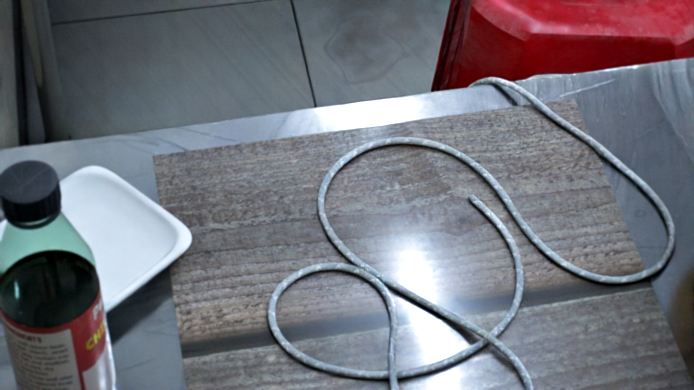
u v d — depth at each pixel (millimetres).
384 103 1232
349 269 1107
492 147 1198
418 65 2383
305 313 1084
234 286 1099
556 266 1118
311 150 1192
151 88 2336
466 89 1245
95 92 2327
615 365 1059
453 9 2051
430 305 1085
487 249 1128
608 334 1077
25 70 2357
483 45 1804
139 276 1092
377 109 1227
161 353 1061
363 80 2358
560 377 1051
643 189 1171
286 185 1166
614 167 1190
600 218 1151
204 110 2306
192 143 1198
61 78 2346
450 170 1181
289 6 2470
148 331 1073
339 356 1059
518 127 1214
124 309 1086
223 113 2303
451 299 1095
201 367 1051
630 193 1172
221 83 2347
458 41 2131
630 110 1233
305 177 1172
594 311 1091
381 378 1045
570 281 1109
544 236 1137
